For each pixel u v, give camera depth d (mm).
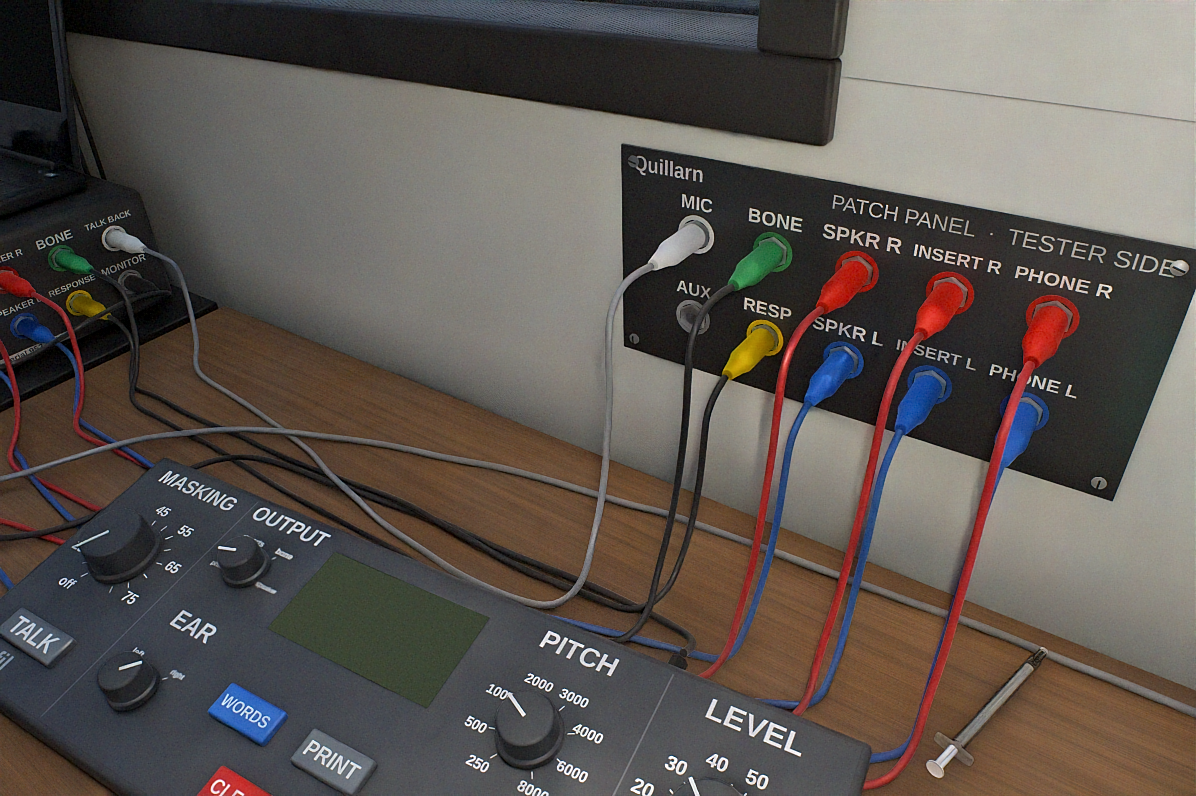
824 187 398
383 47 506
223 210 714
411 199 571
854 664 410
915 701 392
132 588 428
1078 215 342
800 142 387
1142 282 338
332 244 647
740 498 526
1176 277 330
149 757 357
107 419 607
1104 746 368
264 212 679
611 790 329
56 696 384
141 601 421
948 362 403
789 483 498
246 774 348
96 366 684
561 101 451
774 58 374
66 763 376
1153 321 343
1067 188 340
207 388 638
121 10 645
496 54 460
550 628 387
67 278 673
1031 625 447
